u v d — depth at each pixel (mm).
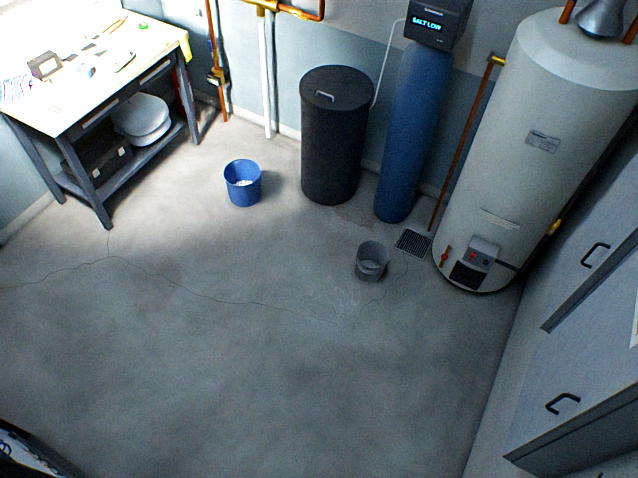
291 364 2475
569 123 1698
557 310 1427
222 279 2768
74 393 2326
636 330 849
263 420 2295
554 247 2502
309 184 3036
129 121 2988
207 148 3425
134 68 2503
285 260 2868
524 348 2157
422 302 2733
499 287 2714
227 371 2436
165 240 2918
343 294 2743
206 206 3096
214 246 2907
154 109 3061
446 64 2133
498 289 2807
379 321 2648
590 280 1271
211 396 2354
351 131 2622
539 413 1154
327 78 2610
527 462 1221
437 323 2655
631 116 1522
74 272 2750
